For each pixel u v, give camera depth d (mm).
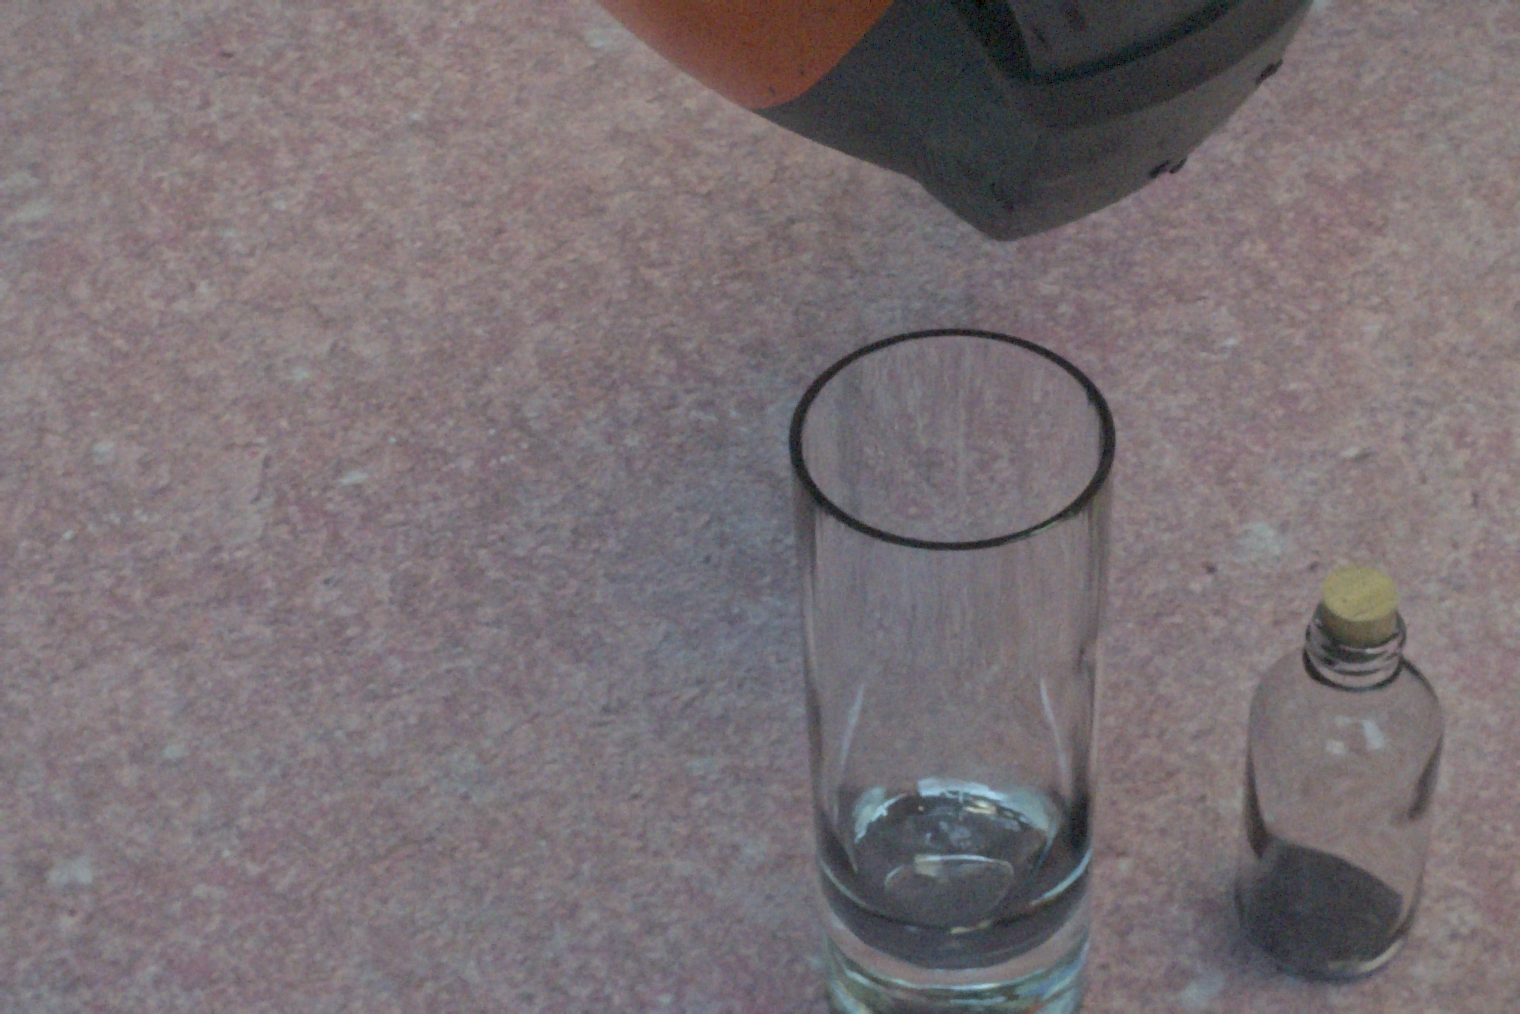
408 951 748
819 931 747
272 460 864
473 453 863
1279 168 931
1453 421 856
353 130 961
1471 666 795
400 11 1002
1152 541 829
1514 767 772
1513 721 782
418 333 897
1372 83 957
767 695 798
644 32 678
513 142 954
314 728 797
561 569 831
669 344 890
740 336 891
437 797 780
